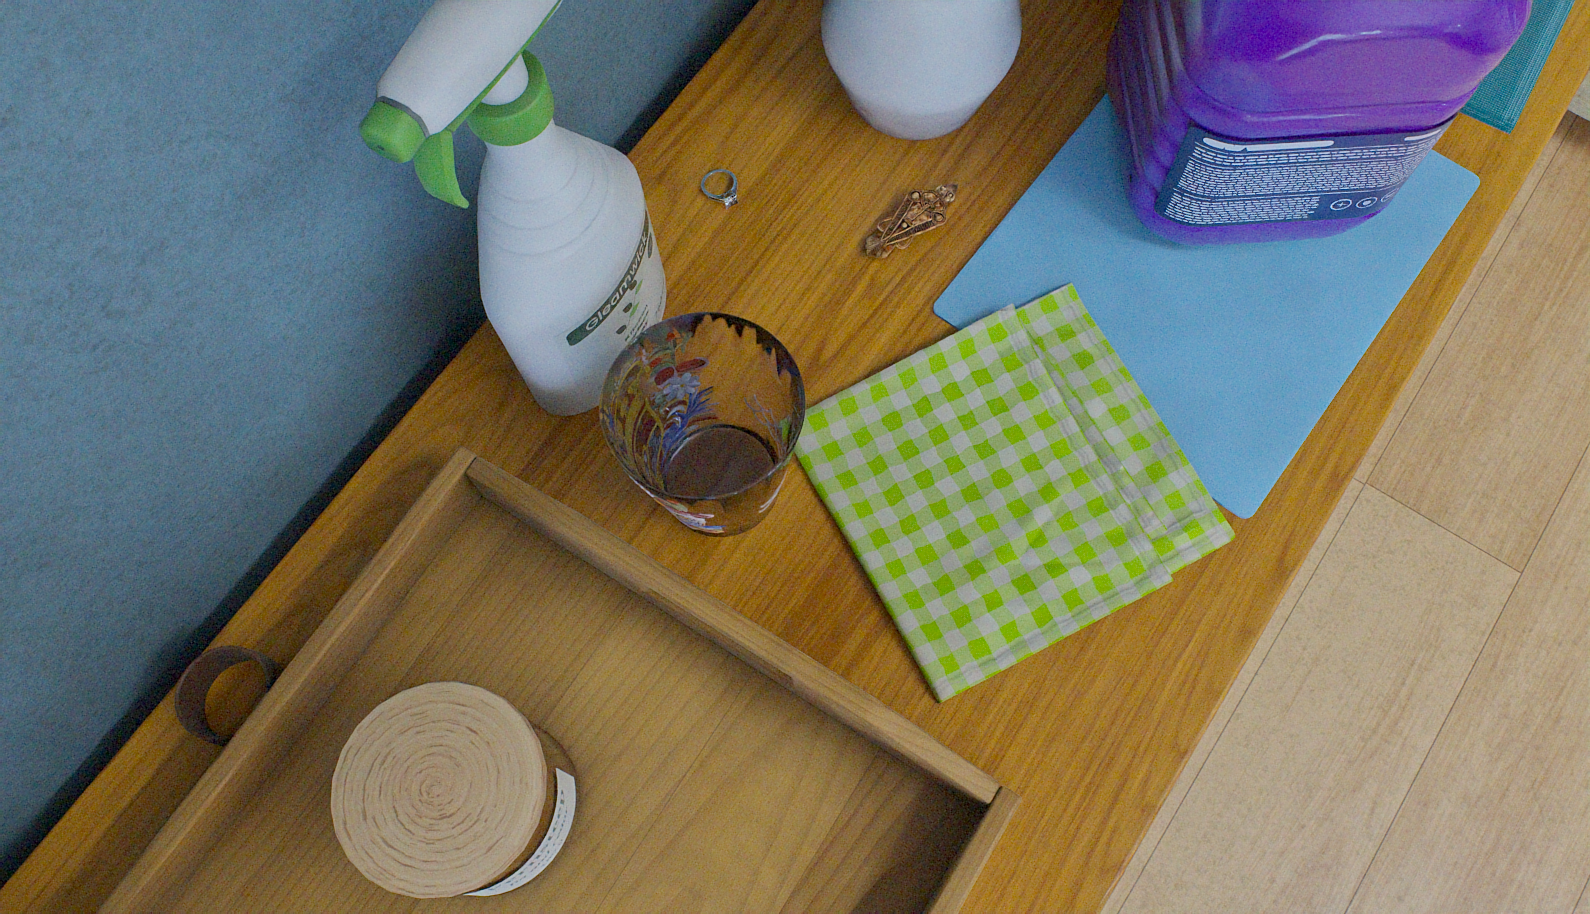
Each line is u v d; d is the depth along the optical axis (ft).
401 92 1.397
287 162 1.746
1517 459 4.956
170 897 1.922
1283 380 2.234
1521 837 4.486
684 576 2.132
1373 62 1.777
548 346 1.951
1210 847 4.483
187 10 1.464
